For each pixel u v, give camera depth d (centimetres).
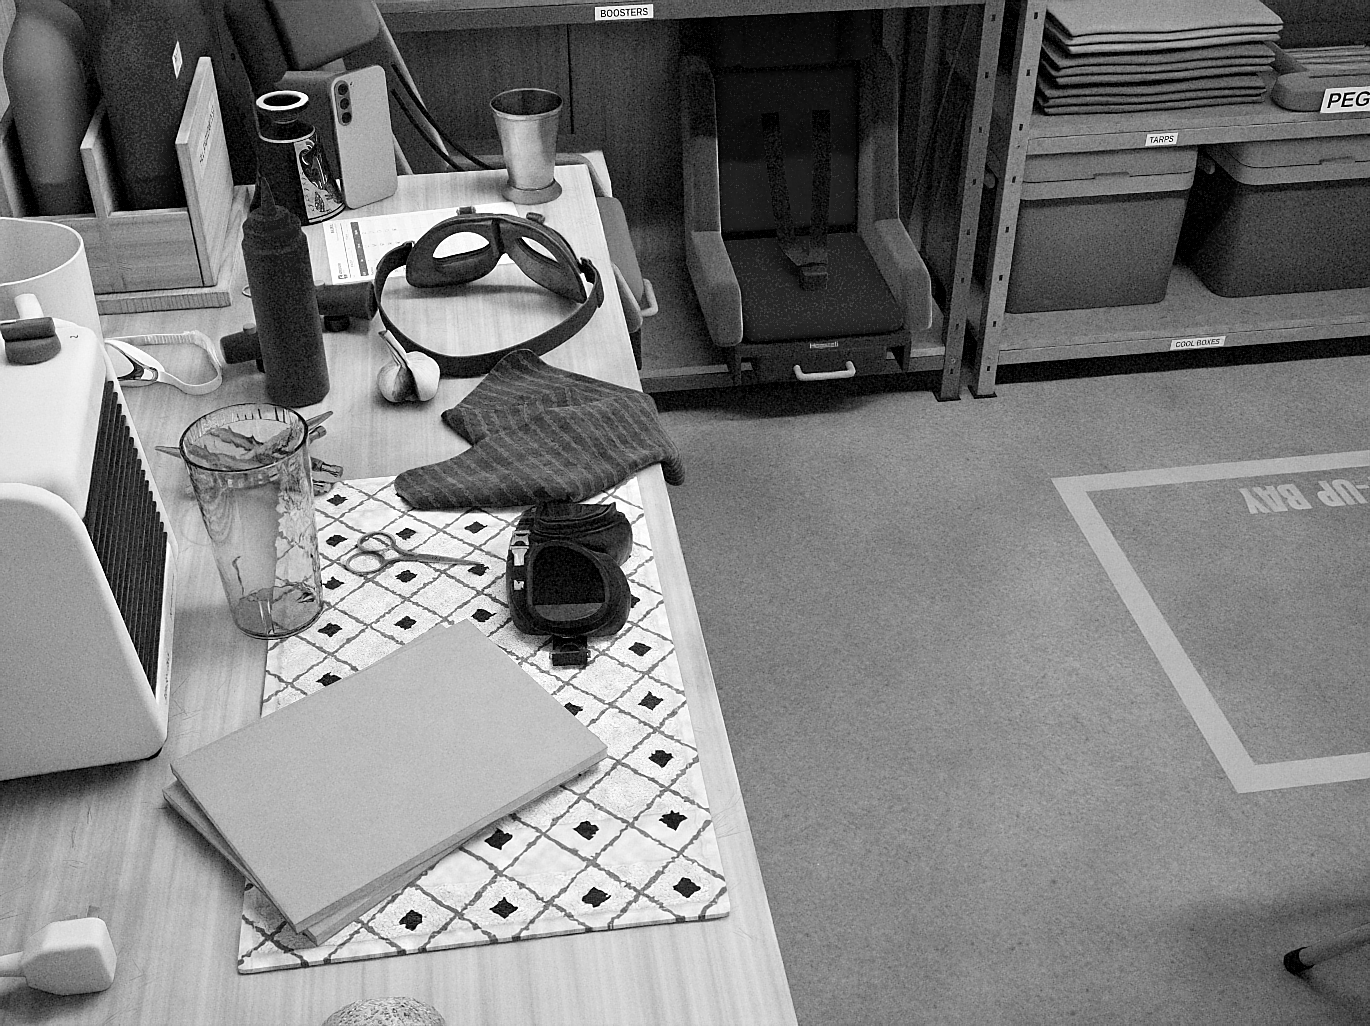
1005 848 215.8
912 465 291.5
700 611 257.0
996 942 202.8
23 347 99.6
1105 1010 194.4
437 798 98.4
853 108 304.0
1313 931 204.3
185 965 90.8
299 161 167.0
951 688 242.0
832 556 269.0
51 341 100.5
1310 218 310.5
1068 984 197.5
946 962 200.3
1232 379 316.6
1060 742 232.5
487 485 126.9
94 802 101.2
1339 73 287.2
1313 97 283.0
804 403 309.0
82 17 177.7
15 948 91.8
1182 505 281.3
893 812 221.1
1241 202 306.8
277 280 132.1
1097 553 269.4
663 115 314.0
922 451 295.3
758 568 266.3
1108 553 269.4
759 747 231.6
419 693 106.2
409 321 152.6
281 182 167.7
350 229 168.5
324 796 98.5
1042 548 270.9
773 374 290.9
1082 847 215.9
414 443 135.2
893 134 299.6
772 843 216.4
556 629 112.6
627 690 109.2
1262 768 227.9
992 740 232.8
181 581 119.7
